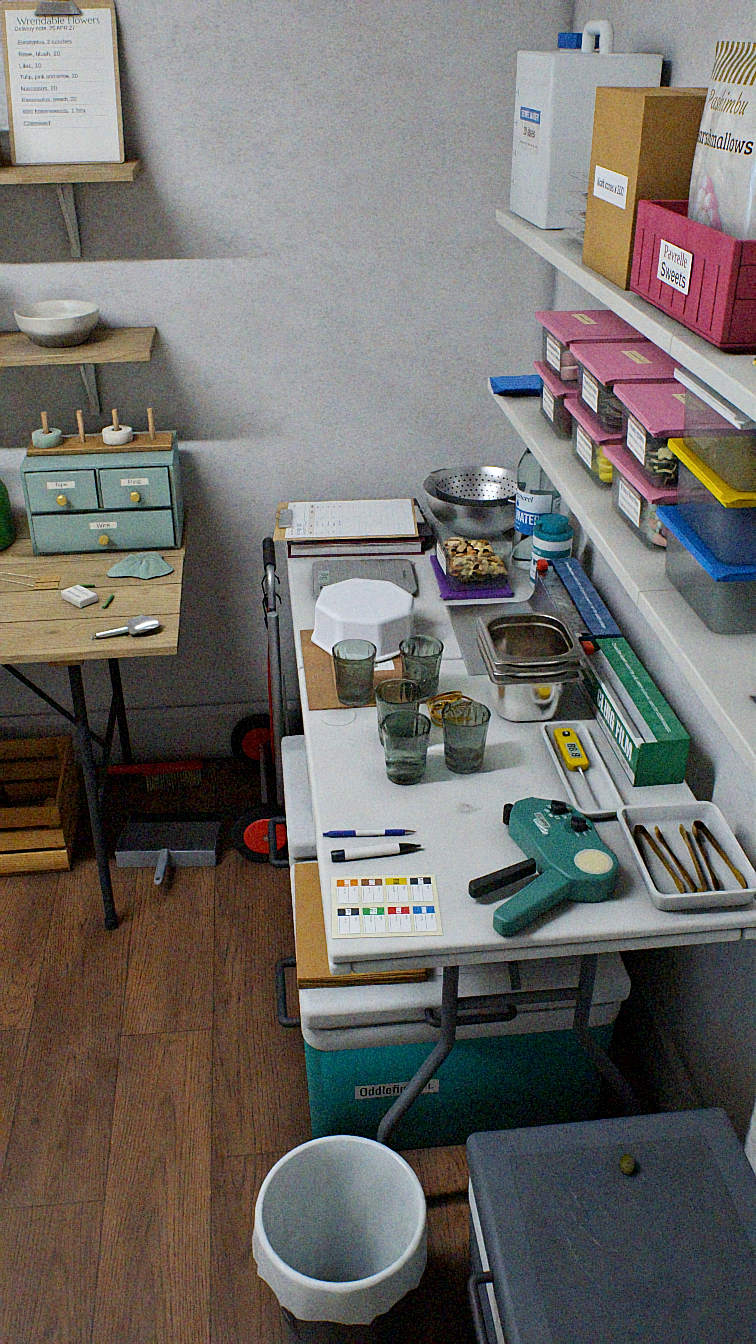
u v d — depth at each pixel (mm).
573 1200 1510
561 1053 1966
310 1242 1771
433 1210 1957
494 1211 1498
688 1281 1409
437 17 2301
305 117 2370
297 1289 1517
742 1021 1767
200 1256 1880
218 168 2402
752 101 1161
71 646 2157
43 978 2430
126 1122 2112
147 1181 2003
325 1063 1910
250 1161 2041
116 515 2478
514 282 2599
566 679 1903
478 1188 1536
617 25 2064
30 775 2914
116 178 2180
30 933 2550
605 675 1976
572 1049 1964
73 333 2358
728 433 1458
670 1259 1435
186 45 2274
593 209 1589
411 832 1695
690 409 1519
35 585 2384
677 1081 2027
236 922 2585
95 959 2481
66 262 2463
